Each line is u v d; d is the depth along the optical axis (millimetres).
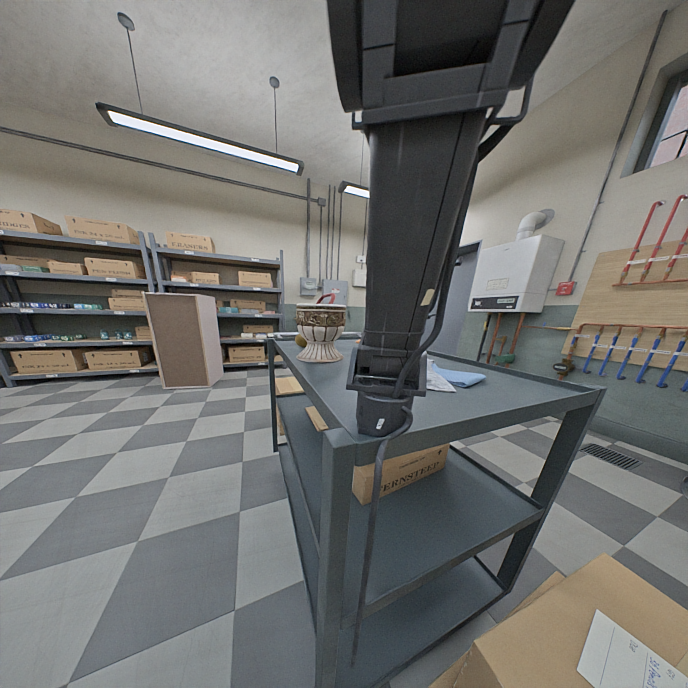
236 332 2975
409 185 115
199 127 1987
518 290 1632
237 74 1530
